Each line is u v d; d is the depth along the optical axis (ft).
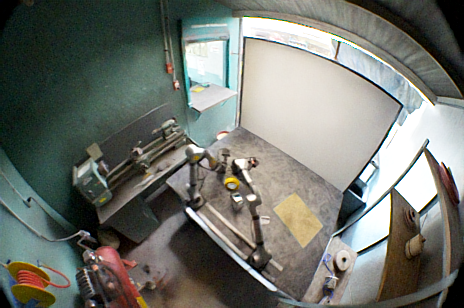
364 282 2.003
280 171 4.403
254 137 5.408
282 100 3.985
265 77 3.955
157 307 3.604
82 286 1.578
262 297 4.082
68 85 2.177
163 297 3.927
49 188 2.483
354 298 1.909
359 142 2.807
